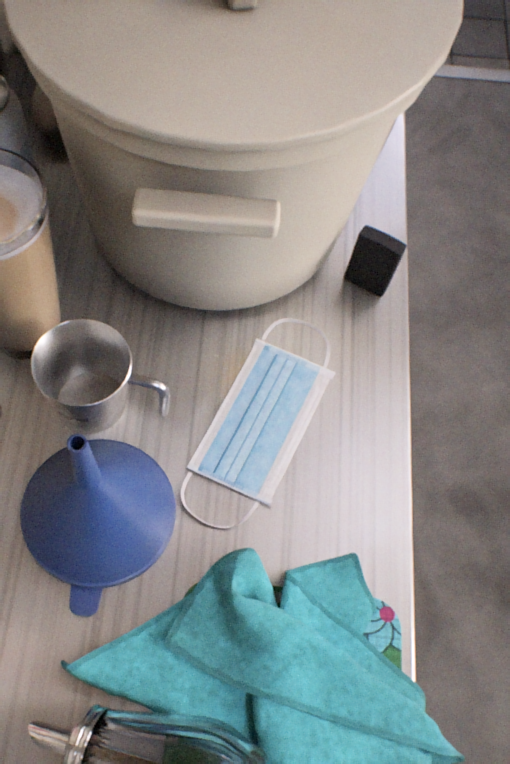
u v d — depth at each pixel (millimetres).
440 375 1483
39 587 496
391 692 454
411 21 416
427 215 1645
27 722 462
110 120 387
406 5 421
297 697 447
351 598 488
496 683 1247
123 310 585
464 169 1700
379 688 453
